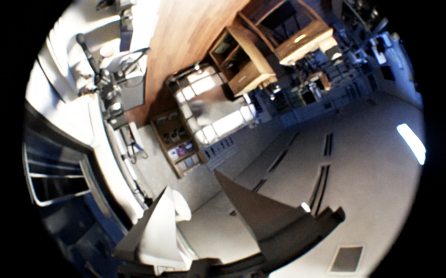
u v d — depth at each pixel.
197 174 3.147
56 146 0.640
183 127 3.252
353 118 2.289
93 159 0.512
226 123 1.669
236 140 4.159
